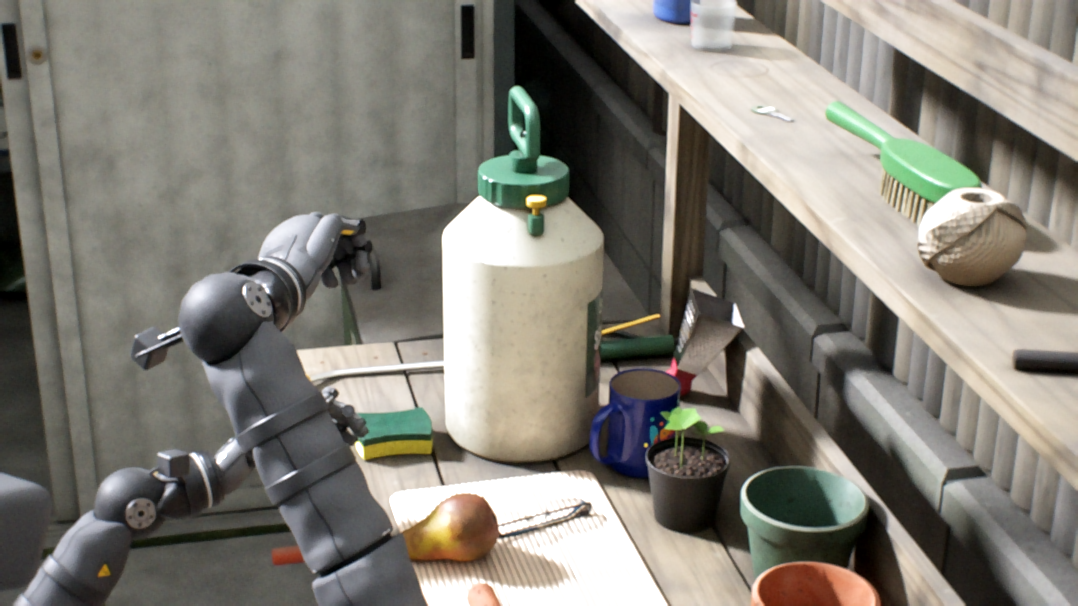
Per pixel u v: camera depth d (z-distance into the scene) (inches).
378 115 122.72
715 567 66.69
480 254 71.02
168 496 64.22
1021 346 43.11
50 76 116.50
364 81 121.46
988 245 45.19
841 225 51.10
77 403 126.77
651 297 120.22
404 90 122.54
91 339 125.06
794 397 72.83
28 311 170.12
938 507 74.29
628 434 72.42
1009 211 45.49
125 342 125.69
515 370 72.40
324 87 121.02
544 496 71.44
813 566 60.15
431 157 124.90
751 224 101.62
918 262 48.36
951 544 74.58
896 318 81.52
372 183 124.74
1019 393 40.64
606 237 131.84
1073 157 47.48
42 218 121.74
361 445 74.44
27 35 115.05
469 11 121.34
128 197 121.40
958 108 72.88
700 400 80.19
